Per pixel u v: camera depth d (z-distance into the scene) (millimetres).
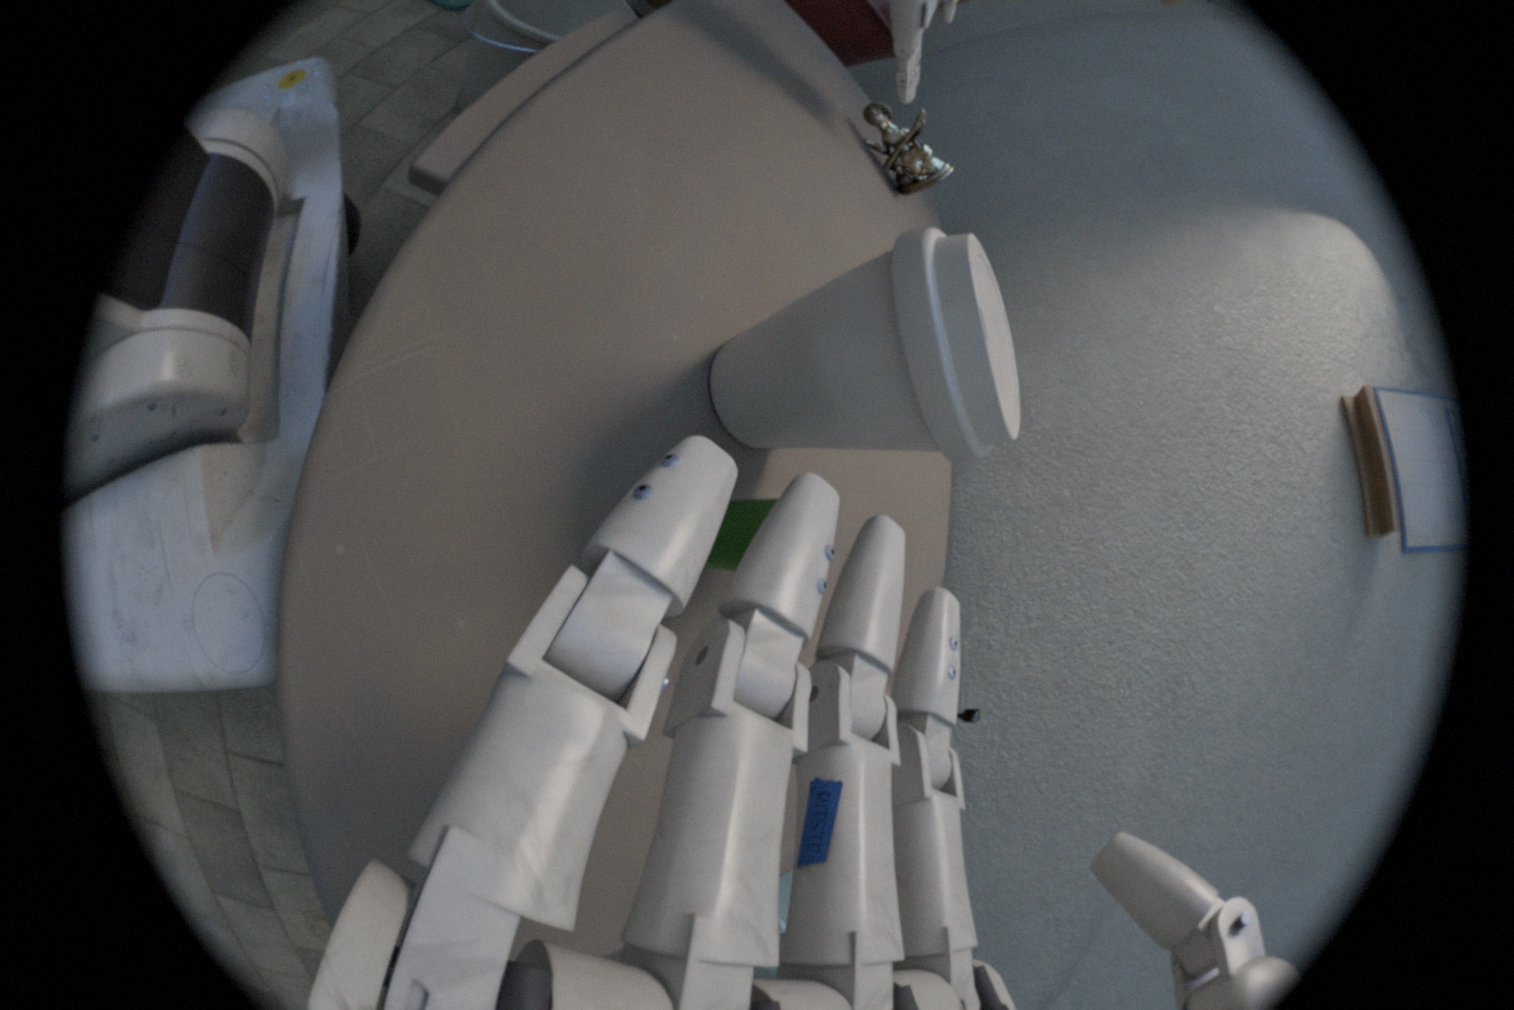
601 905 131
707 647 51
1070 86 448
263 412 150
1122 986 147
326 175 126
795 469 239
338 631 77
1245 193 209
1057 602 421
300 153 89
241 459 122
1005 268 551
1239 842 150
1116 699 339
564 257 130
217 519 98
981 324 98
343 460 80
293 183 102
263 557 125
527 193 114
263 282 124
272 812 196
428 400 100
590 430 145
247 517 121
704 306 186
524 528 127
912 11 140
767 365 155
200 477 83
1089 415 434
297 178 103
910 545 371
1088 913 248
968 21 609
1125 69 324
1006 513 492
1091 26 351
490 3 166
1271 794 144
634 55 133
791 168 242
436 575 103
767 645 52
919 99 784
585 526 144
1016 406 140
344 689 75
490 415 116
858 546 79
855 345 124
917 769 56
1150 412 373
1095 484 416
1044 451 471
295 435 167
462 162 99
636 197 151
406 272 87
